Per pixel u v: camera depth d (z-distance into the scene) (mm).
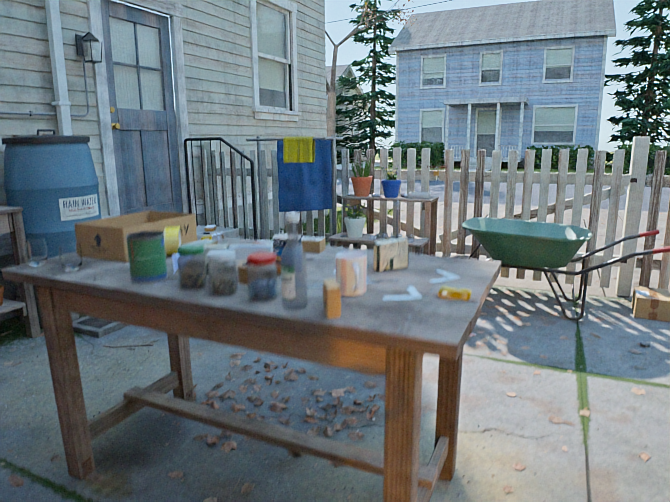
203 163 5114
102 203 4088
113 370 2612
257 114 6018
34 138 2941
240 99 5719
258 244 1717
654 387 2336
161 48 4571
